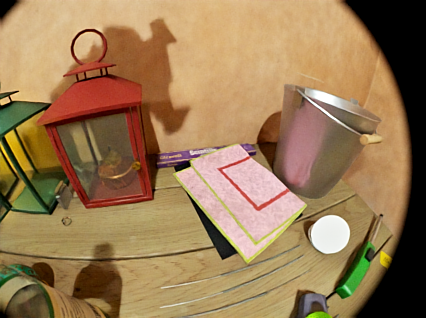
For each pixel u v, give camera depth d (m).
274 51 0.349
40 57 0.263
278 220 0.266
